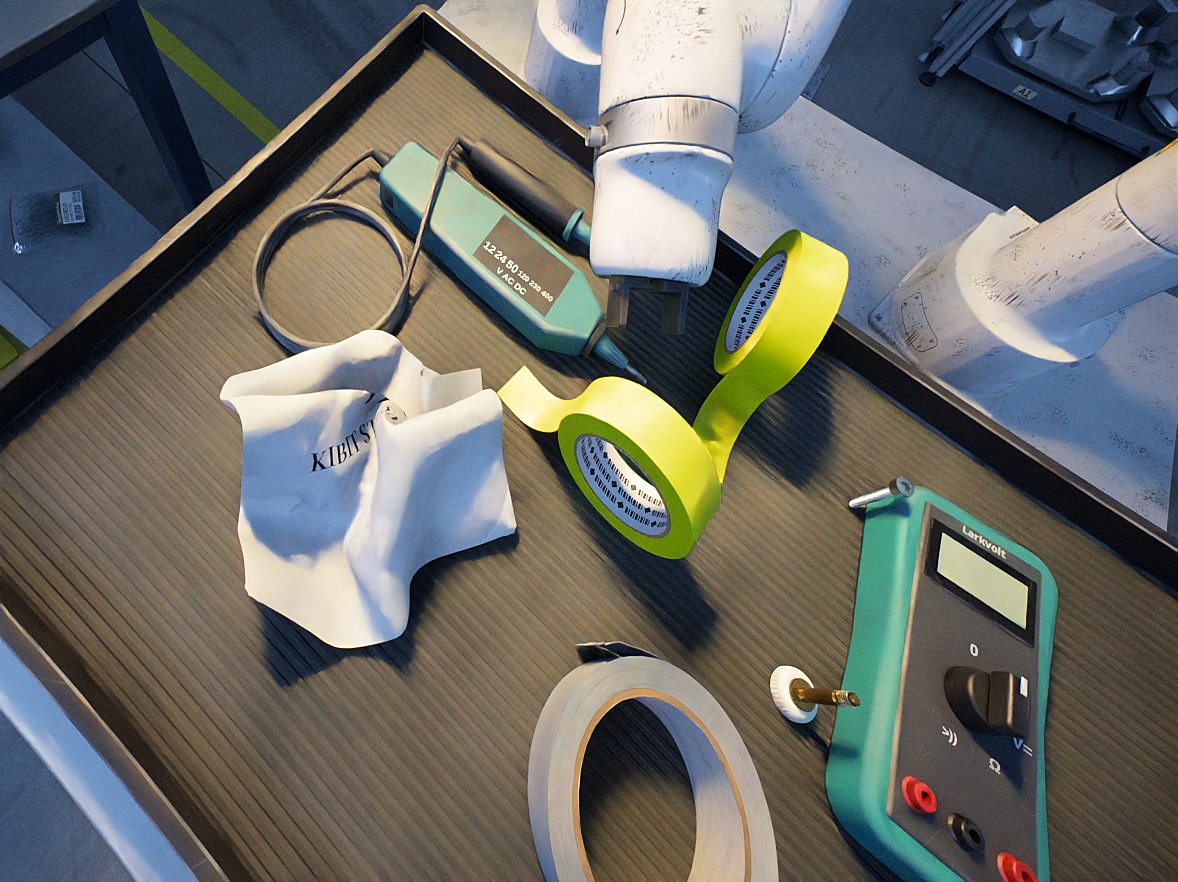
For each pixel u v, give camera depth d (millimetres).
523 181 440
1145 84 1873
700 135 291
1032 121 1987
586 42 641
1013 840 303
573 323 391
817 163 725
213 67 1680
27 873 998
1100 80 1821
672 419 299
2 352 821
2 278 1114
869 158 737
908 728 314
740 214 681
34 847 1010
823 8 302
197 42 1707
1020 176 1889
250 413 283
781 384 363
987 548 357
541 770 288
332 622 322
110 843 312
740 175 704
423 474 306
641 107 297
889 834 297
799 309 344
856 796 307
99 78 1612
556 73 660
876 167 733
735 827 283
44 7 607
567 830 269
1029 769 315
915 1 2171
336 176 433
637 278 320
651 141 294
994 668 331
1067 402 631
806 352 347
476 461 333
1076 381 642
